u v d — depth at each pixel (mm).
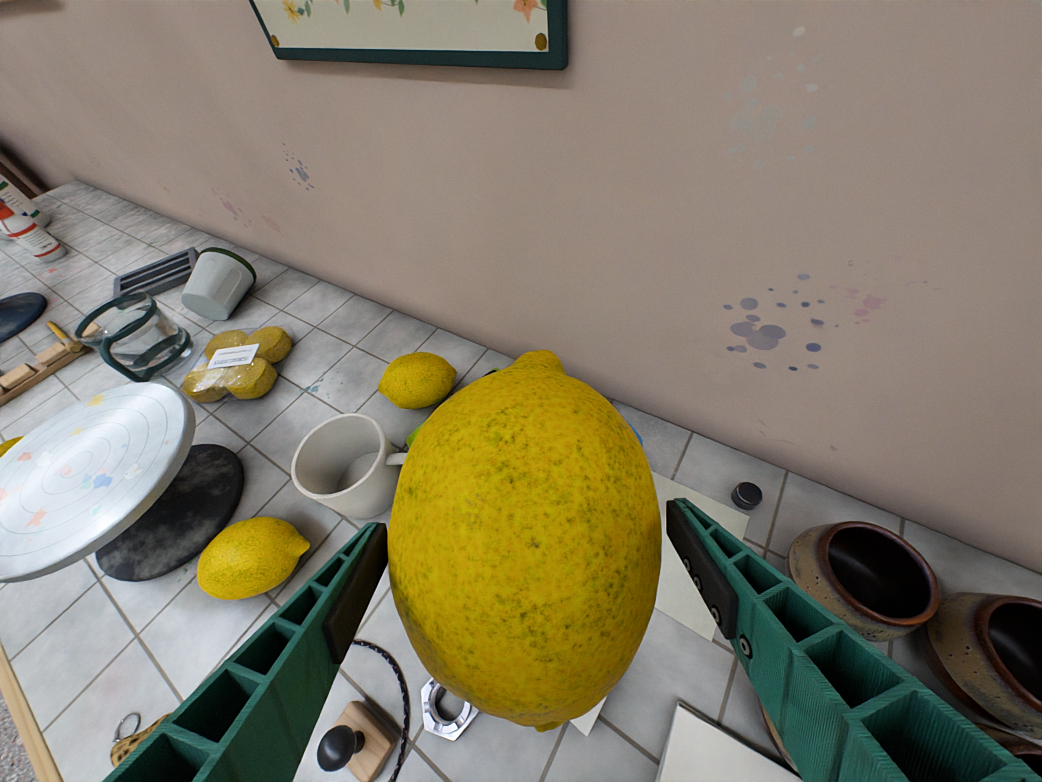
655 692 321
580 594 78
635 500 91
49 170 1404
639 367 429
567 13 234
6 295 862
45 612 424
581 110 270
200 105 534
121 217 1041
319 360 610
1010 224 197
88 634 404
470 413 96
